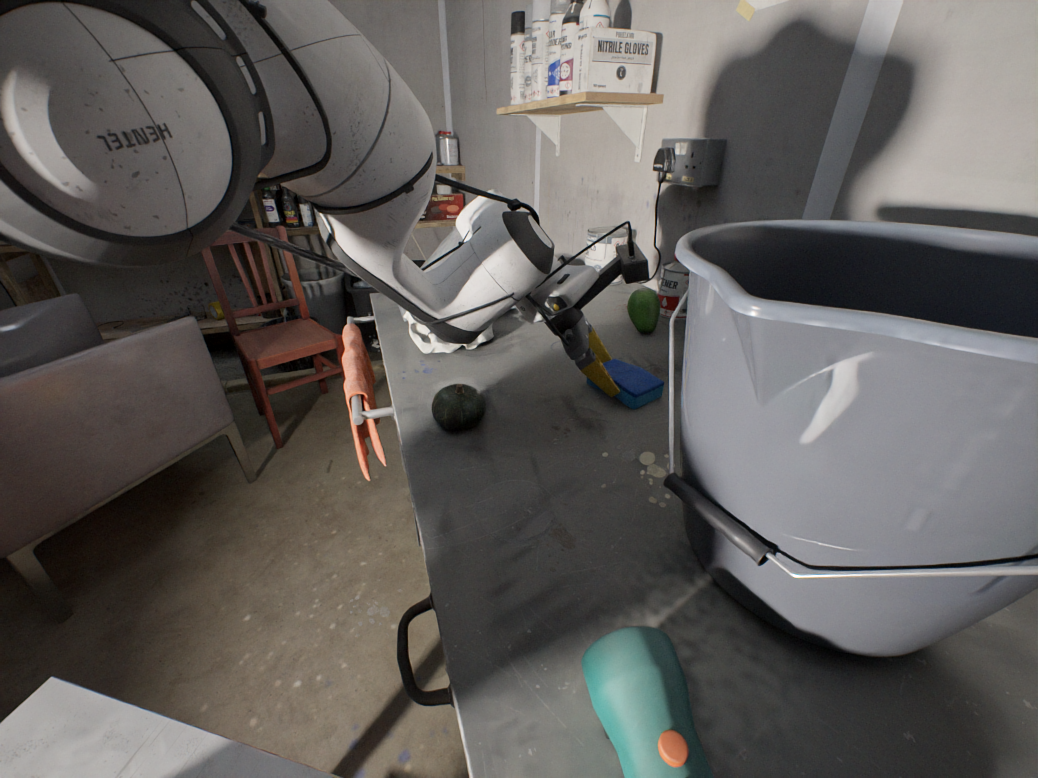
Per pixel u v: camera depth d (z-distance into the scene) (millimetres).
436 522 443
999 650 332
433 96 2721
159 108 147
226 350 2870
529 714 295
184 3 169
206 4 176
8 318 1486
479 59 2105
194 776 409
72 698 466
